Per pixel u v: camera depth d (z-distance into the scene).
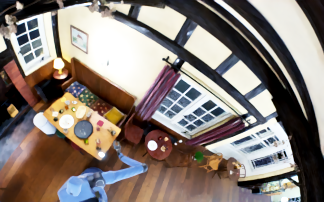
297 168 0.435
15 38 0.841
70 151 1.905
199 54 1.153
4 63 0.790
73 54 1.872
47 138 1.765
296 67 0.234
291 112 0.756
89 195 0.684
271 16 0.164
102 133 1.837
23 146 1.348
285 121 0.791
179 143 2.765
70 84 2.250
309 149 0.419
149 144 2.118
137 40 1.288
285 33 0.165
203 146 2.450
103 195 0.895
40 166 1.387
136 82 1.805
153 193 2.157
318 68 0.106
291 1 0.065
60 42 1.754
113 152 2.348
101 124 1.917
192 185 2.639
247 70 1.042
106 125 1.954
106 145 1.754
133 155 2.515
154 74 1.567
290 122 0.727
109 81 1.976
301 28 0.090
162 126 2.465
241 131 1.680
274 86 0.974
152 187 2.237
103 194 0.908
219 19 0.821
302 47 0.130
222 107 1.628
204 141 2.085
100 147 1.660
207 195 2.594
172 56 1.287
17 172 0.994
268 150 2.565
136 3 0.531
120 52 1.497
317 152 0.333
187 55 1.193
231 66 1.088
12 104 1.451
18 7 0.084
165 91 1.524
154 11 0.985
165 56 1.318
